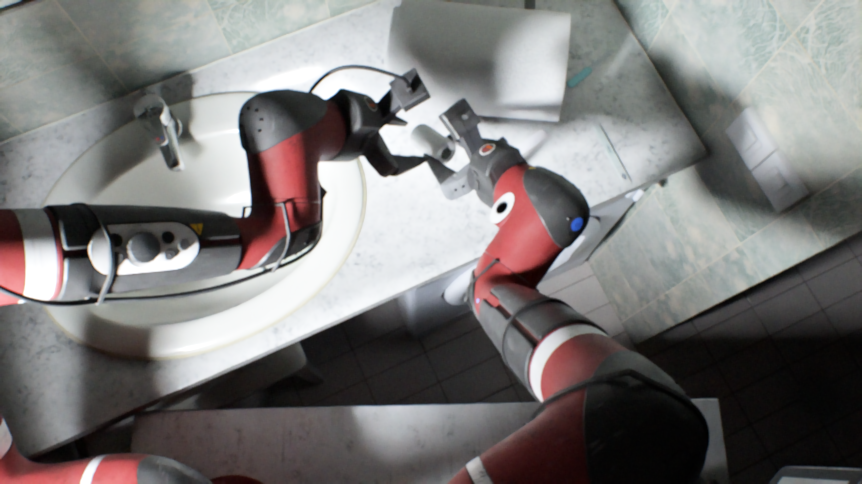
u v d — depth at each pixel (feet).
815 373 6.745
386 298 3.898
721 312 6.905
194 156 4.219
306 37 4.362
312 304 3.856
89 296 2.189
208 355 3.760
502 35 3.954
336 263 3.900
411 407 3.905
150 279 2.262
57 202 3.963
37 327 3.785
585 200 2.832
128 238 2.166
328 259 3.898
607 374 1.649
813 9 2.992
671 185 4.784
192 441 3.825
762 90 3.512
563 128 4.213
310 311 3.844
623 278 6.315
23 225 1.986
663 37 4.142
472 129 3.118
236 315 3.792
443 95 4.012
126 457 2.722
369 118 2.892
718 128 3.998
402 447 3.840
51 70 3.771
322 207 2.853
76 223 2.077
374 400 6.579
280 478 3.778
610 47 4.389
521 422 3.894
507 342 2.270
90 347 3.747
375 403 6.571
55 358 3.738
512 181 2.965
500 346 2.320
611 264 6.452
